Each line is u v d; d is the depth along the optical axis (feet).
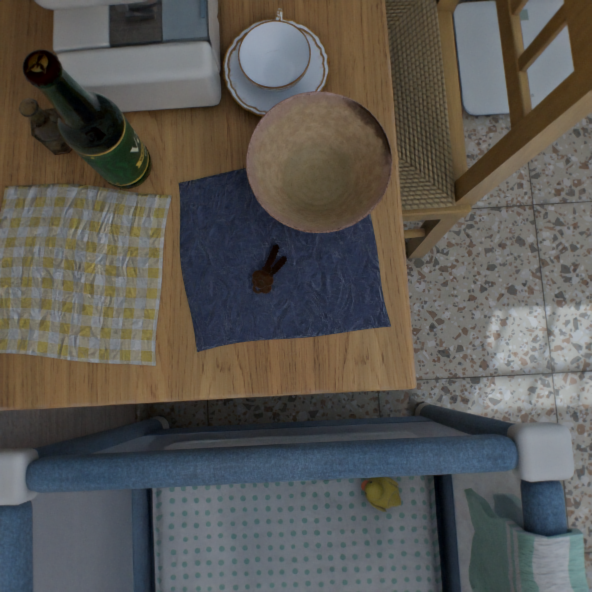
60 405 2.155
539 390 4.447
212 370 2.146
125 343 2.171
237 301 2.176
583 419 4.404
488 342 4.512
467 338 4.522
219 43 2.276
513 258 4.592
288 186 2.132
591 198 4.632
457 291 4.575
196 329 2.166
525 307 4.536
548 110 2.196
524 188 4.665
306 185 2.145
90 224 2.240
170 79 2.034
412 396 4.480
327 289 2.168
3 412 2.493
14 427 2.578
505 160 2.565
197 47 2.023
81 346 2.176
